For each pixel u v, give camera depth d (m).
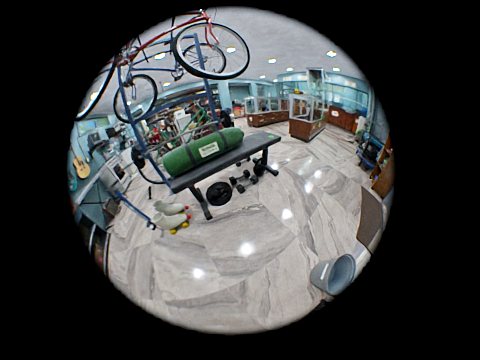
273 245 0.478
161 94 2.686
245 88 5.851
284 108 3.196
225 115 0.847
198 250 0.524
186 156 0.509
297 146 1.406
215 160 0.636
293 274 0.269
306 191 0.733
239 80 4.071
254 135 0.894
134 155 0.548
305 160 1.081
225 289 0.280
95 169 0.647
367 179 0.412
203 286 0.295
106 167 0.830
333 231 0.357
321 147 1.261
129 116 0.434
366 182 0.403
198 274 0.370
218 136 0.584
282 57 1.325
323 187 0.693
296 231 0.501
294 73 2.386
